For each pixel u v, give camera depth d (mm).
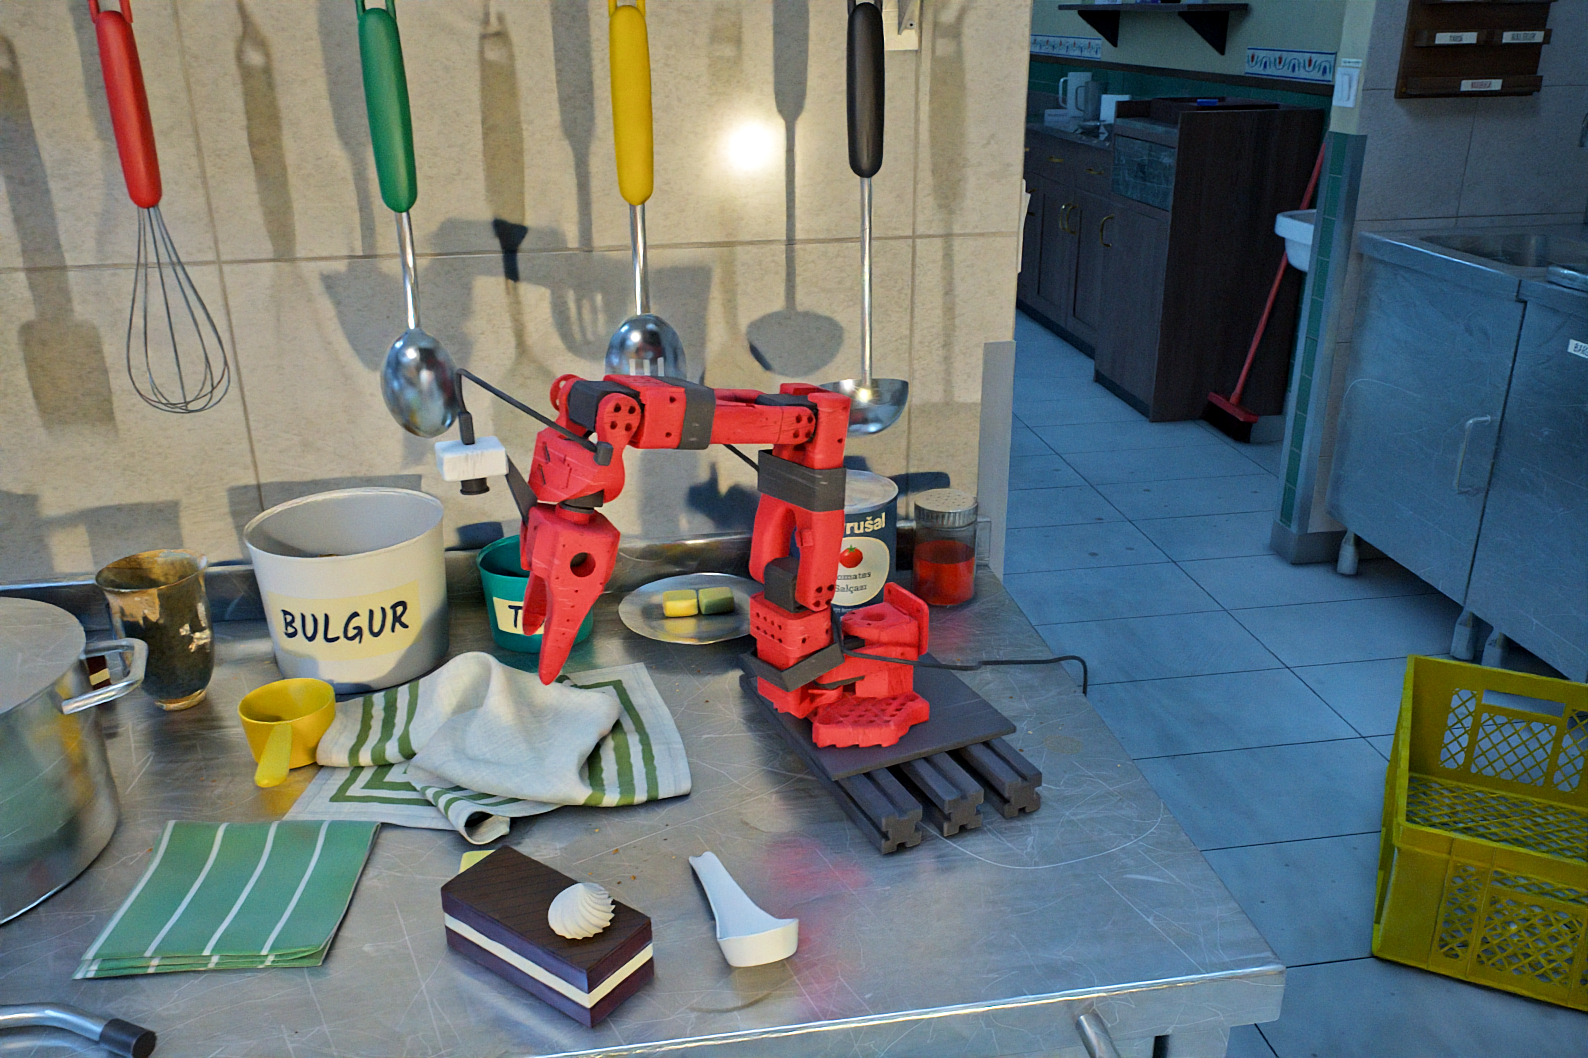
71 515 1147
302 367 1130
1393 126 3040
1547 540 2574
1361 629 3087
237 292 1099
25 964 757
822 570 843
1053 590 3308
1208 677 2875
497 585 1093
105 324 1092
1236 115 4246
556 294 1141
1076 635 3072
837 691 920
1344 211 3097
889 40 1092
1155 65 5534
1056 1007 727
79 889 821
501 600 1097
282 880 819
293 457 1158
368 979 743
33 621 858
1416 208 3125
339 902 800
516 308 1140
